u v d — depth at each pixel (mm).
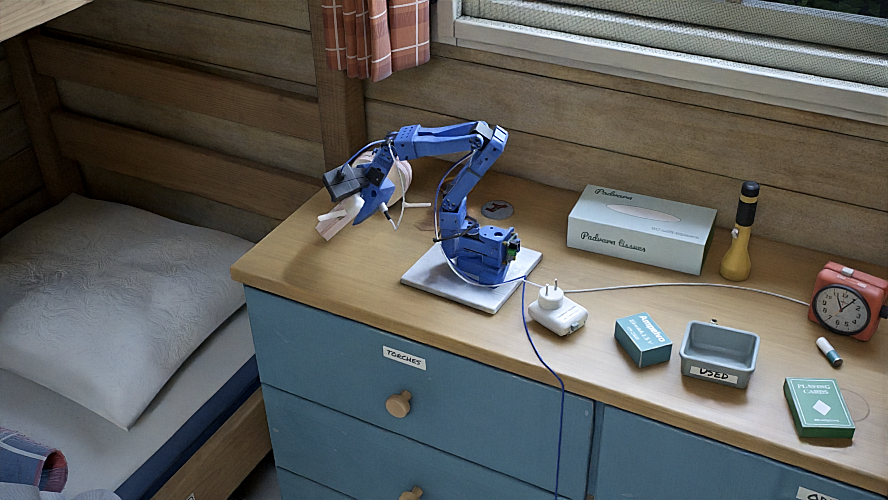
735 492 1268
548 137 1688
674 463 1293
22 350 1745
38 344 1743
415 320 1413
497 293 1442
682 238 1469
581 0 1553
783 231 1559
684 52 1483
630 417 1287
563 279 1488
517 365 1338
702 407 1250
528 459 1434
